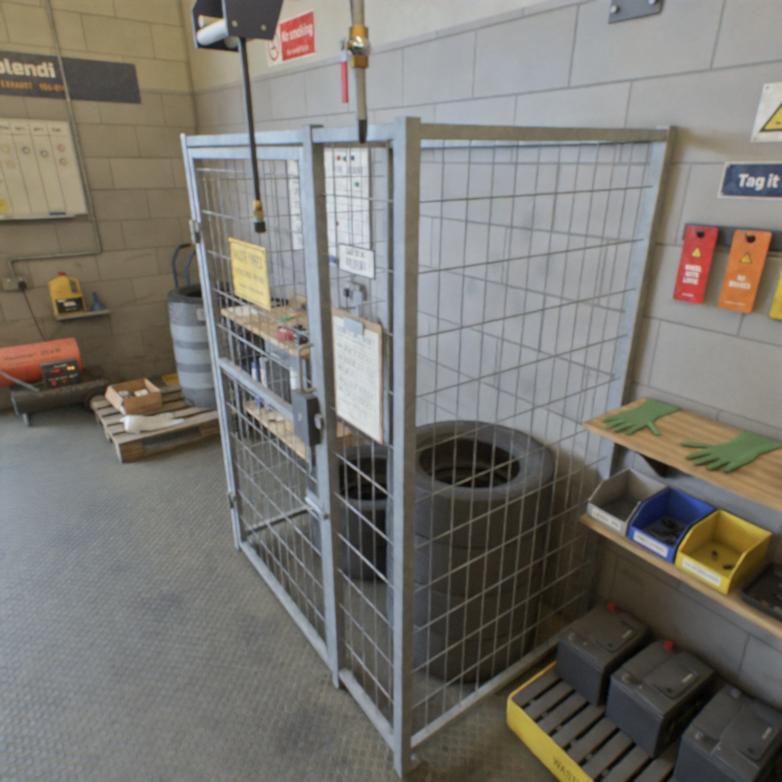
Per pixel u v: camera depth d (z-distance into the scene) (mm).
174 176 4604
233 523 2797
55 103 4029
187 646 2292
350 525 2507
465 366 2576
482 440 2284
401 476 1404
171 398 4249
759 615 1487
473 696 1975
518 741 1924
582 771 1716
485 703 2052
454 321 2568
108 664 2219
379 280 2984
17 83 3881
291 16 3105
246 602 2509
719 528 1742
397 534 1486
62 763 1873
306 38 3030
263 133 1604
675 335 1749
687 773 1661
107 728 1978
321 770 1836
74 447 3846
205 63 4181
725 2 1463
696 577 1613
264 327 3244
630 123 1719
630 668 1832
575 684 1955
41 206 4146
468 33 2144
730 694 1761
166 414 3924
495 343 2386
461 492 1867
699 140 1576
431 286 2646
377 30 2558
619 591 2151
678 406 1793
